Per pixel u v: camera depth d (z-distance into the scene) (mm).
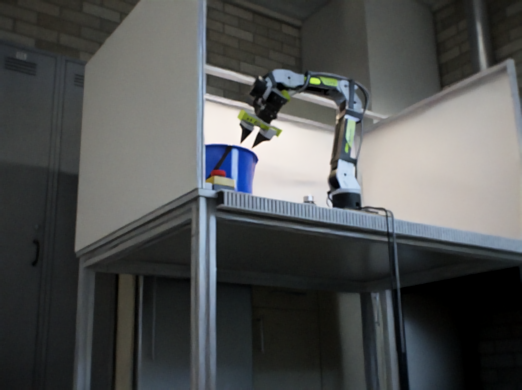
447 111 2903
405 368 3347
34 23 3373
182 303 2770
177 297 2763
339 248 2345
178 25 1909
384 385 3351
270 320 3050
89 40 3530
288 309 3140
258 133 2156
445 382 3551
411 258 2554
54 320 2622
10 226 2612
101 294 2757
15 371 2494
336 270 2783
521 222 2516
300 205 1812
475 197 2713
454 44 4133
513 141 2596
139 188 1987
